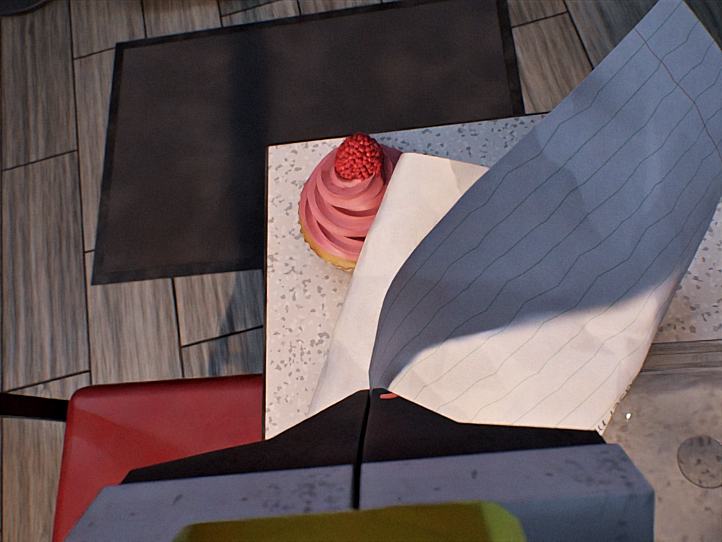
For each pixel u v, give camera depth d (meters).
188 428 0.559
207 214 1.174
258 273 1.122
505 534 0.053
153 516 0.077
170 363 1.091
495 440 0.091
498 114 1.149
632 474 0.075
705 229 0.170
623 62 0.154
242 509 0.077
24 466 1.069
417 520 0.053
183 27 1.343
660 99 0.156
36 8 1.421
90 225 1.211
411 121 1.173
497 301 0.157
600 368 0.156
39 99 1.338
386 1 1.282
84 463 0.563
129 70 1.320
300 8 1.313
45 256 1.204
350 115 1.198
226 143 1.220
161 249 1.164
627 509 0.073
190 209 1.183
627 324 0.155
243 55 1.286
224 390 0.566
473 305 0.159
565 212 0.153
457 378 0.162
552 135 0.151
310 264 0.299
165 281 1.146
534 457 0.081
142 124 1.267
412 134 0.314
